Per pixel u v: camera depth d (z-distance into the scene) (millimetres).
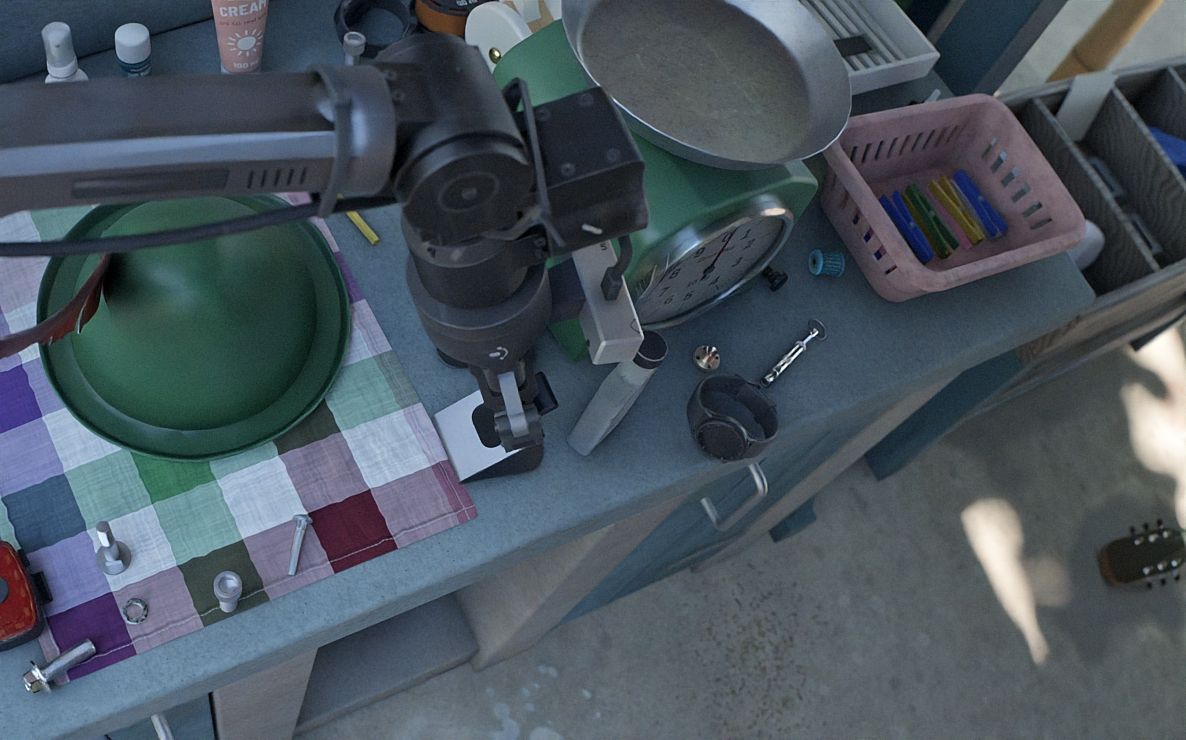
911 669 1562
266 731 1249
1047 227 773
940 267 804
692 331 786
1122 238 1171
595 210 465
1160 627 1577
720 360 779
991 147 799
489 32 800
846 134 763
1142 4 1535
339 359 765
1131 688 1545
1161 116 1324
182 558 734
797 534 1629
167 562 733
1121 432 1690
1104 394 1714
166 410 737
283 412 761
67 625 721
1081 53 1740
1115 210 1165
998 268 724
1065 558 1616
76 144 371
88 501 746
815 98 601
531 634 1424
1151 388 1721
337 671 1490
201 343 673
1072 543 1624
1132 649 1566
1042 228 778
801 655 1571
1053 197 757
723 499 1111
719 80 606
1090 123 1302
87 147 372
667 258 653
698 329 787
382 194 440
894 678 1558
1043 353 1205
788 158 583
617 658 1573
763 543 1624
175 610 724
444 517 741
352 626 751
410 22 848
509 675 1567
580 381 773
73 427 762
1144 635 1573
